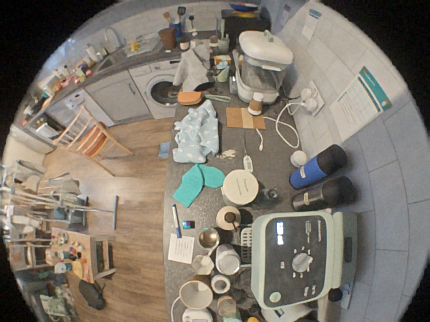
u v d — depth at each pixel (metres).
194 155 0.533
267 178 0.556
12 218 0.286
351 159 0.307
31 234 0.888
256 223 0.275
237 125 0.597
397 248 0.145
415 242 0.099
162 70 0.948
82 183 1.494
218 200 0.538
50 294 1.101
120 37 0.721
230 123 0.599
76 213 1.297
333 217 0.255
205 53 0.597
